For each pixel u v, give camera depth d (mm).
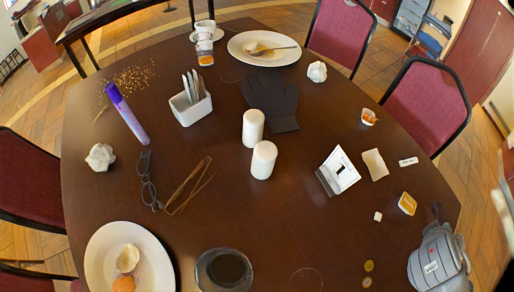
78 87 552
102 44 2390
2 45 1813
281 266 268
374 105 496
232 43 631
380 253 261
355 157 392
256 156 302
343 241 287
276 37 676
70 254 731
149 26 2600
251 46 623
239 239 298
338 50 982
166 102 485
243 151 402
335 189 322
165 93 507
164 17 2812
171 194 342
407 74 551
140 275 239
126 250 258
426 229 189
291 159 391
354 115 468
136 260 249
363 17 774
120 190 338
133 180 354
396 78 609
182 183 357
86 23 980
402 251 253
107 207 313
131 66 601
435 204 290
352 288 229
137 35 2416
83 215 293
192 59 606
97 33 2796
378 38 2625
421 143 570
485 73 867
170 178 362
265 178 358
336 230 301
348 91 526
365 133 433
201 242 292
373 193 339
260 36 682
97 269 224
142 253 264
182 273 256
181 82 534
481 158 1130
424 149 562
